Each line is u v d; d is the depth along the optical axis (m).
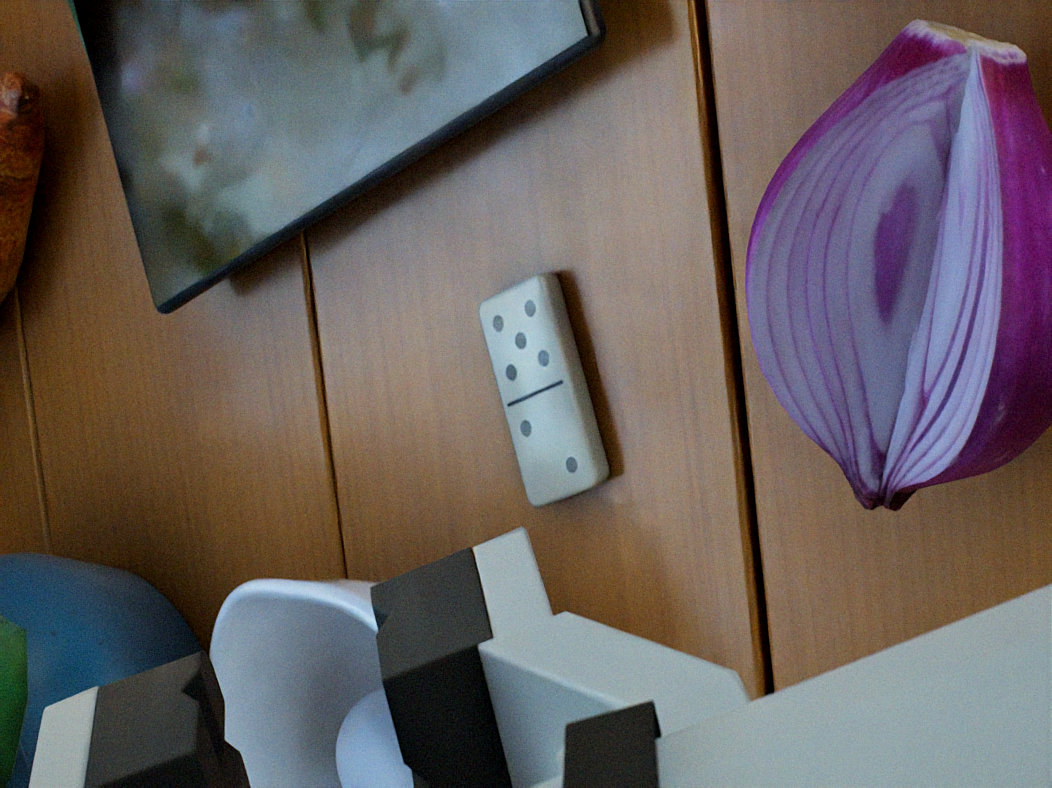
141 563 0.545
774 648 0.409
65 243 0.547
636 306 0.420
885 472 0.344
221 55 0.463
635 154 0.414
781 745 0.093
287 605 0.439
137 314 0.530
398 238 0.463
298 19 0.444
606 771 0.093
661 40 0.405
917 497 0.382
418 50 0.422
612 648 0.122
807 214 0.330
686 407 0.415
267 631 0.447
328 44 0.439
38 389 0.565
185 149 0.476
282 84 0.451
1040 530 0.366
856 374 0.339
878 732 0.091
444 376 0.459
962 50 0.317
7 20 0.550
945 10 0.363
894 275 0.331
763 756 0.092
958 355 0.317
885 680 0.095
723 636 0.417
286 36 0.448
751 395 0.404
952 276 0.321
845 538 0.394
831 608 0.399
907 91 0.321
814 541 0.399
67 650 0.481
